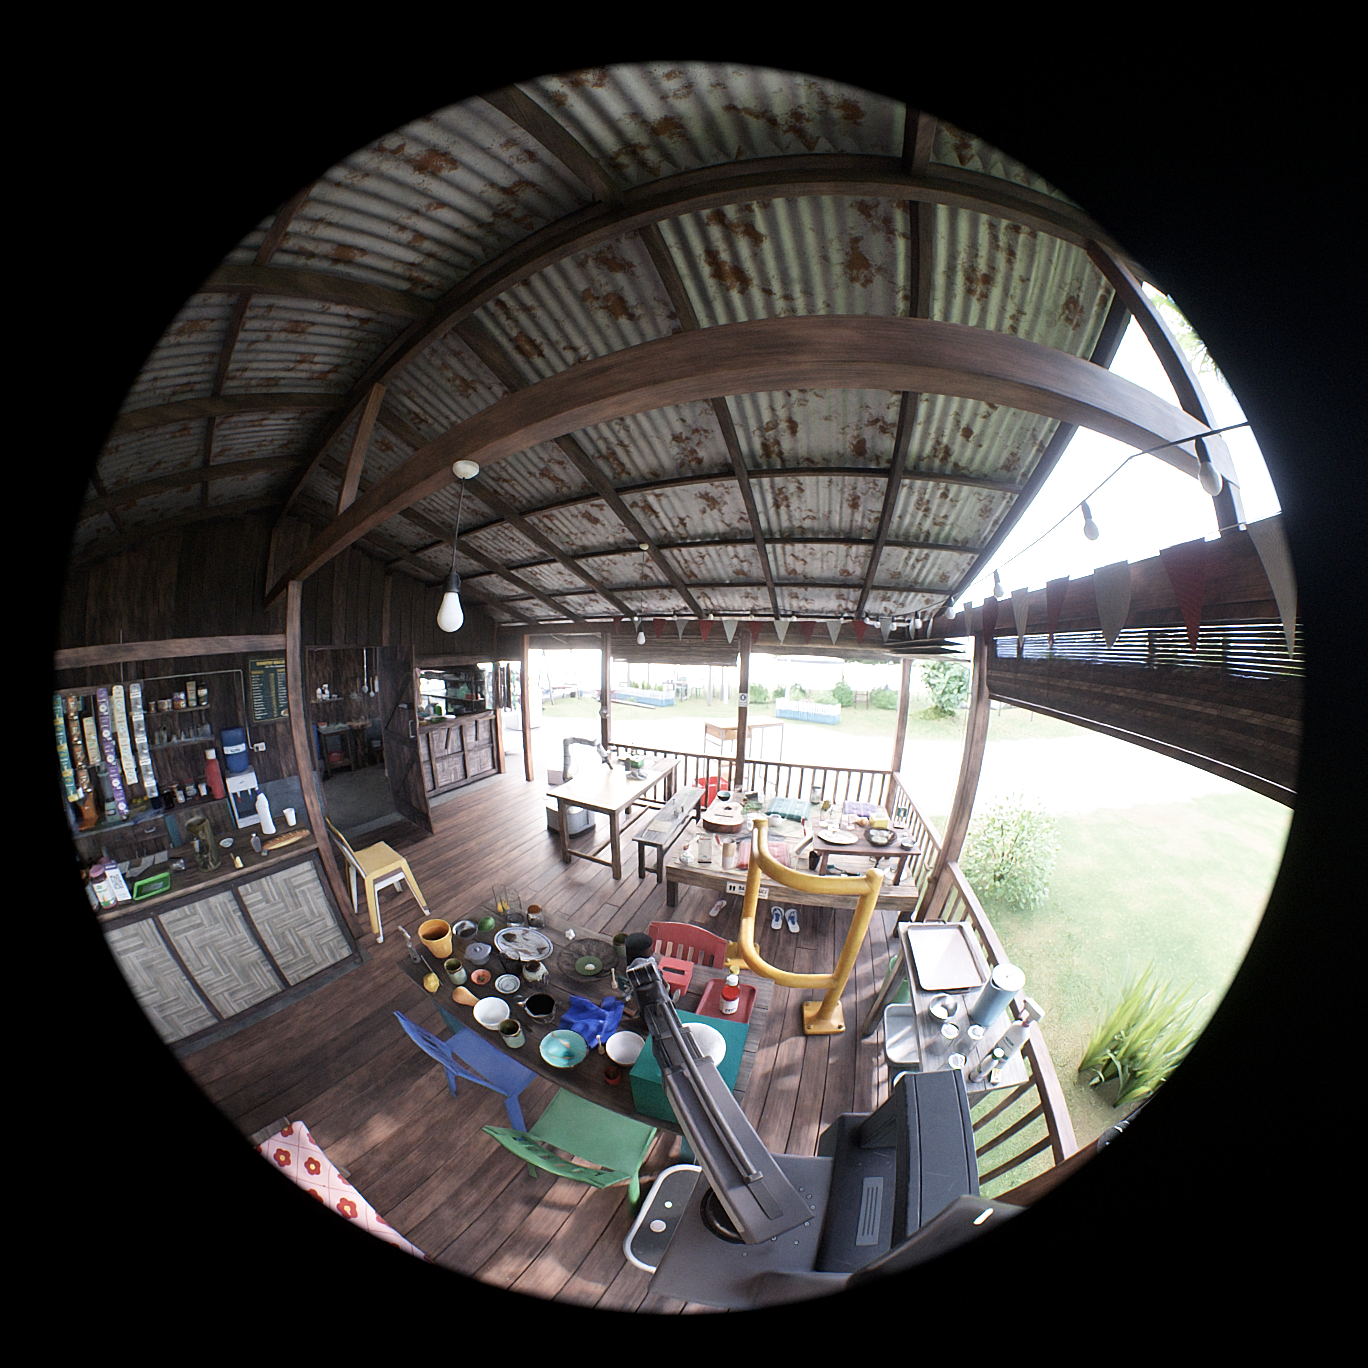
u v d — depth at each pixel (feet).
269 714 6.572
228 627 5.040
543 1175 1.514
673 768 13.012
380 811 11.034
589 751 22.244
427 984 2.677
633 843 11.492
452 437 2.056
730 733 15.385
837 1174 0.636
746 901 6.184
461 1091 2.531
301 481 4.416
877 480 5.407
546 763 19.392
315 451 3.988
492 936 3.981
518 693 20.098
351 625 9.444
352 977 3.820
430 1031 3.457
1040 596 3.081
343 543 3.139
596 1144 1.721
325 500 6.278
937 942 3.468
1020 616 3.416
